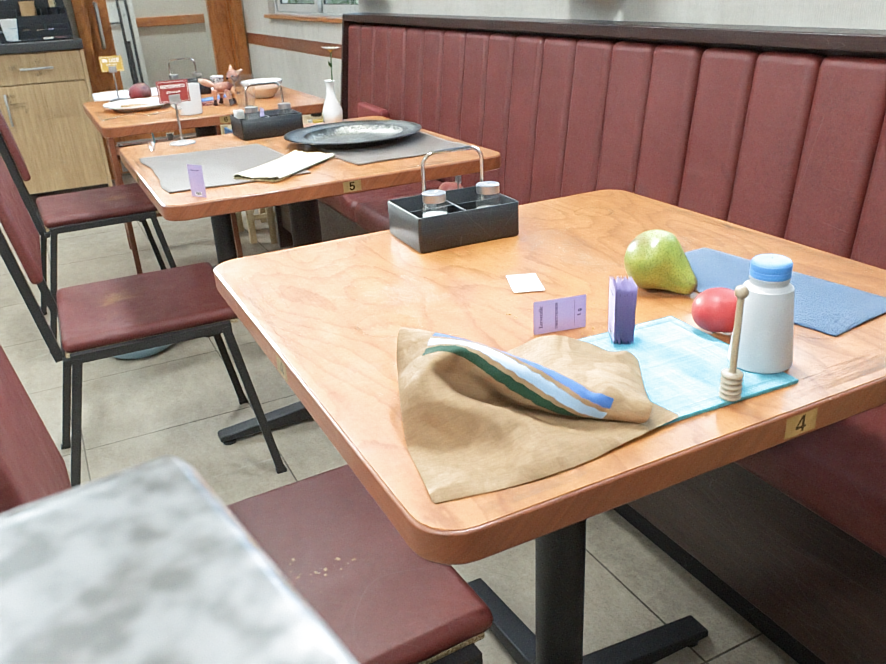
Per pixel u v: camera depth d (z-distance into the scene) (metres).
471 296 1.028
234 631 0.209
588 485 0.640
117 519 0.256
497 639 1.486
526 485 0.643
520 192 2.465
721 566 1.450
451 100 2.785
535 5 2.418
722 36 1.677
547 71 2.267
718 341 0.862
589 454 0.672
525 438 0.678
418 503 0.628
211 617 0.214
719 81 1.720
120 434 2.244
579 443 0.677
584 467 0.663
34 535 0.250
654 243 0.975
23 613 0.219
